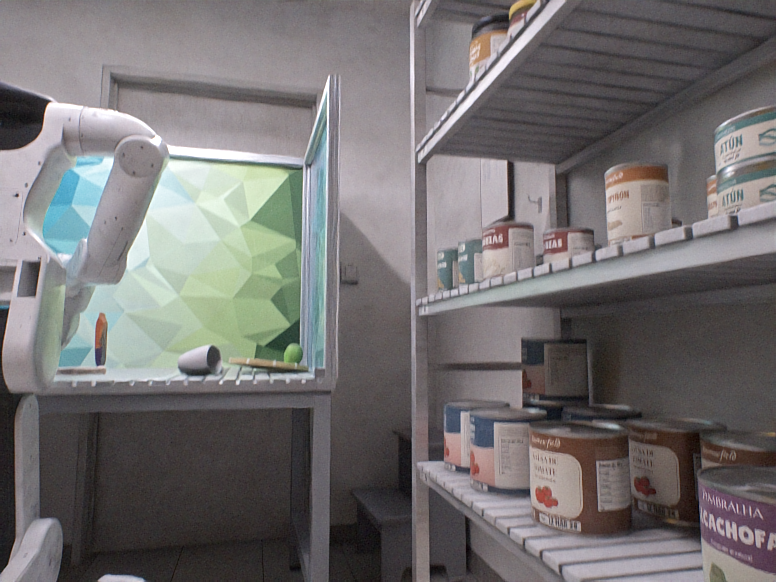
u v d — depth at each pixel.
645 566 0.697
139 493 2.287
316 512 1.441
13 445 0.973
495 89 1.000
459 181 2.307
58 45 2.307
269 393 1.446
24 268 0.977
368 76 2.615
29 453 1.016
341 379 2.425
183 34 2.433
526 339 1.292
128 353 2.060
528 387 1.277
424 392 1.346
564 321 1.456
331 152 1.550
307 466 2.426
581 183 1.438
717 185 0.547
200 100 2.526
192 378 1.423
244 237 2.210
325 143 1.833
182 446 2.345
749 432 0.843
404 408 2.475
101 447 2.273
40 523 1.036
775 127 0.488
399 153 2.607
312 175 2.203
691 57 0.936
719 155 0.537
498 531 0.895
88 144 1.078
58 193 2.063
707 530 0.532
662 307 1.094
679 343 1.092
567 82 1.026
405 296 2.535
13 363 0.920
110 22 2.367
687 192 1.083
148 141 1.094
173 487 2.319
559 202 1.492
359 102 2.589
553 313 1.485
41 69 2.281
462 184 2.272
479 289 0.989
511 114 1.168
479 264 1.163
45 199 1.073
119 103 2.442
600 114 1.167
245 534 2.364
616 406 1.191
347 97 2.578
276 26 2.537
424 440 1.332
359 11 2.639
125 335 2.064
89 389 1.336
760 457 0.714
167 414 2.345
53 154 1.047
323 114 1.794
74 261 1.185
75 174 2.085
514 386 1.772
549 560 0.728
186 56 2.426
